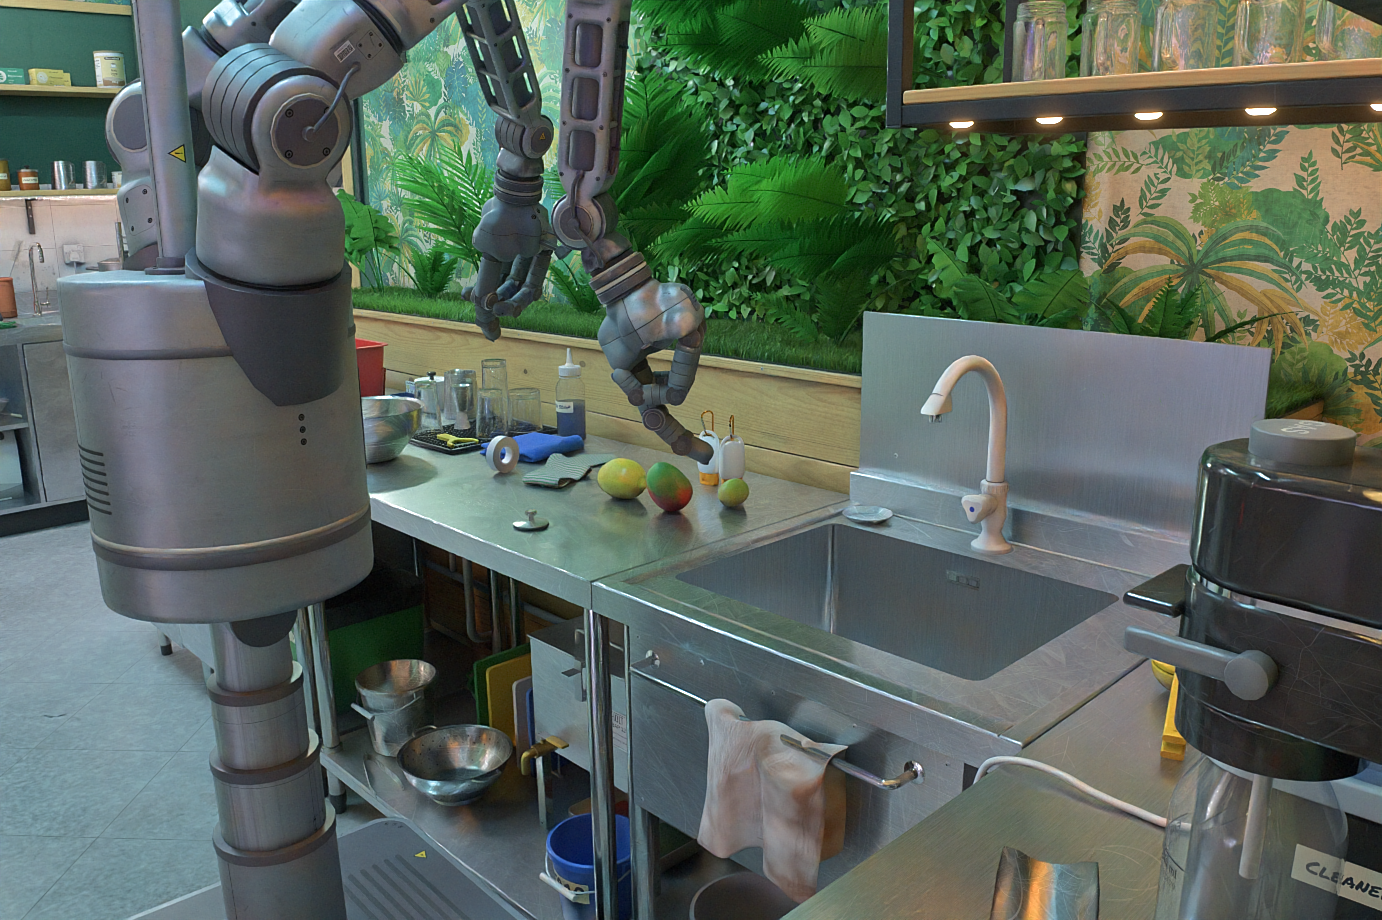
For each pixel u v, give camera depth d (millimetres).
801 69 1717
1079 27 1851
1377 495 383
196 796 2550
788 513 1854
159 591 1265
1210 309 1786
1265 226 1699
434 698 2465
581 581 1551
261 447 1255
